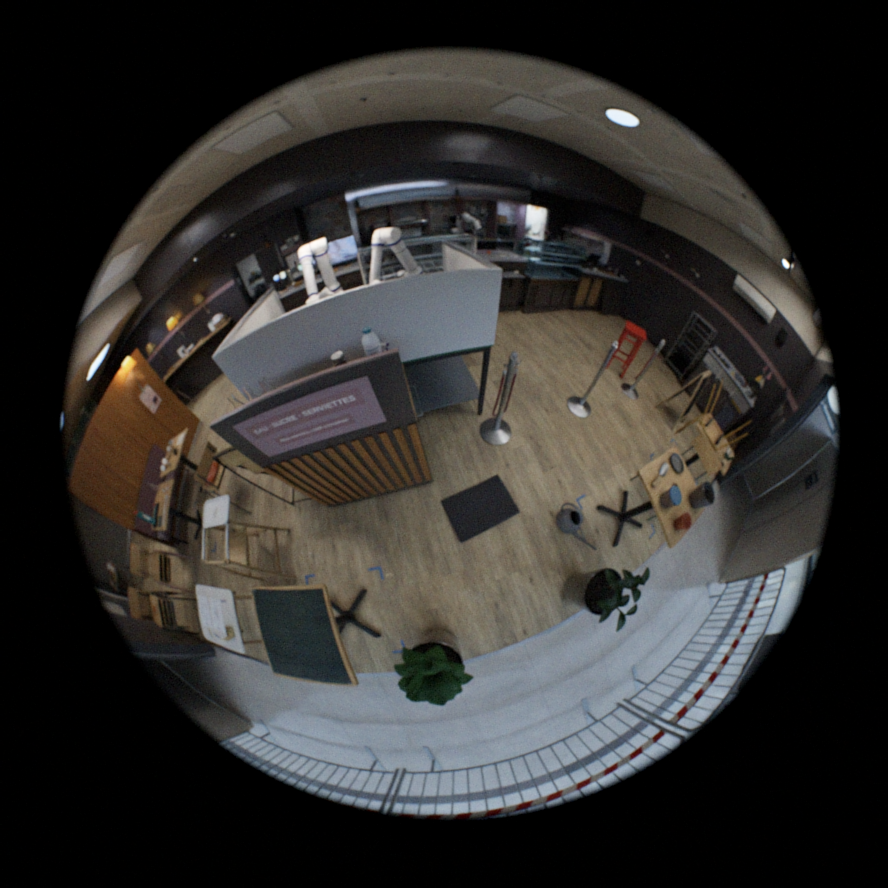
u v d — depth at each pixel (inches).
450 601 52.69
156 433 49.70
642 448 76.99
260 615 25.07
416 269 64.91
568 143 31.64
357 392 32.59
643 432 81.56
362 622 47.83
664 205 43.92
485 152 47.34
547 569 56.16
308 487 51.82
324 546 61.06
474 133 35.94
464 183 96.70
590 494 68.41
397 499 70.79
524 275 117.45
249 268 122.94
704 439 43.87
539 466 75.66
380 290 38.18
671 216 46.02
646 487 39.92
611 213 93.37
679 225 45.53
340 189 73.54
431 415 89.32
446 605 52.01
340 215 106.86
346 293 36.11
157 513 30.84
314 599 29.81
